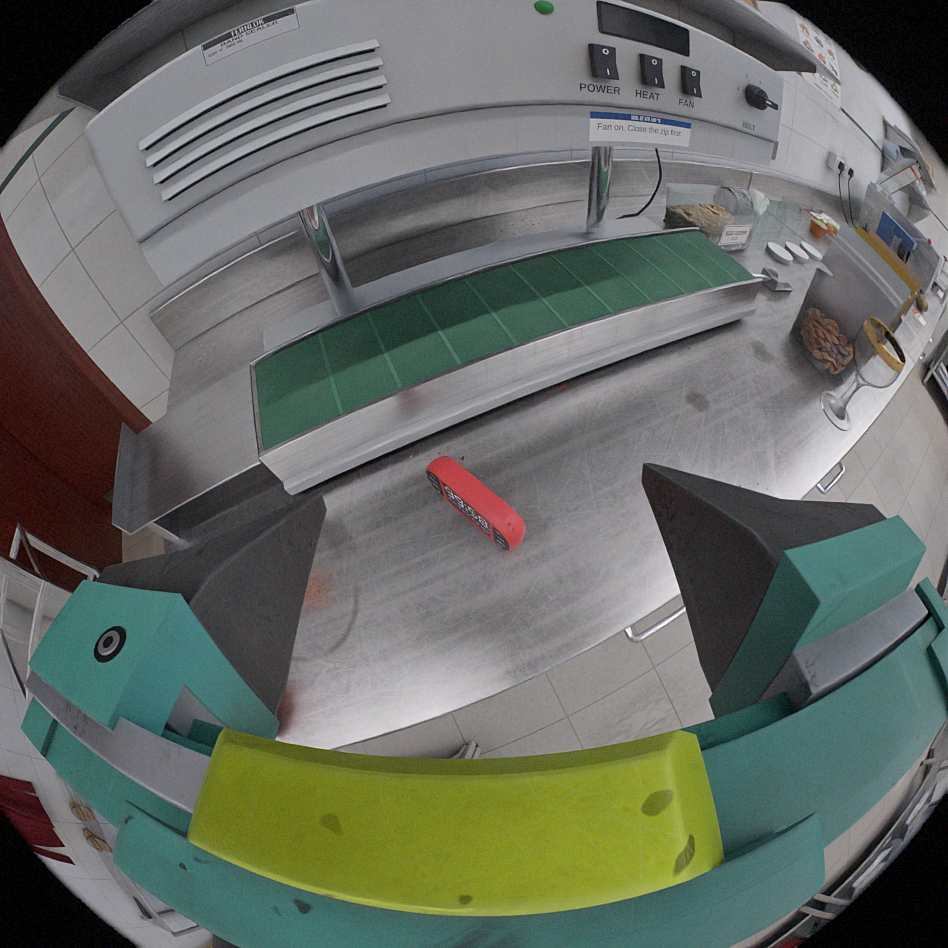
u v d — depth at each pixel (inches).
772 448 15.14
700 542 2.80
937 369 47.09
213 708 1.99
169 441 14.96
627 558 13.85
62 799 14.56
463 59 4.82
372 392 14.58
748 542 2.08
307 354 16.02
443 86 5.40
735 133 7.52
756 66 4.00
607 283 16.48
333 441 14.77
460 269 20.49
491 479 15.81
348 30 3.35
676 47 4.29
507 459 16.14
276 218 6.97
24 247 7.84
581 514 14.81
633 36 4.18
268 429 14.37
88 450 41.43
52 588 33.54
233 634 2.45
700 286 16.26
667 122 7.25
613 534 14.32
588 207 19.39
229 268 20.41
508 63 5.10
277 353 16.39
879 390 16.03
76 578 39.22
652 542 14.00
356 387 14.78
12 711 15.84
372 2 2.76
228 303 22.50
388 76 4.80
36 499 33.73
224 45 2.34
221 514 16.29
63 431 35.81
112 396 22.66
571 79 5.70
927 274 19.62
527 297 16.28
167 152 3.91
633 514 14.58
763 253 22.89
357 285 22.73
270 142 5.10
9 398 24.36
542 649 12.76
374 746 39.96
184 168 4.56
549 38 4.46
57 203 7.95
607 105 6.59
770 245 22.68
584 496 15.12
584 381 17.59
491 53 4.78
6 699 15.79
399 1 2.91
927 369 57.42
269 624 2.96
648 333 17.07
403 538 15.05
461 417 16.29
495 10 3.55
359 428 14.83
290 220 20.35
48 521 35.83
